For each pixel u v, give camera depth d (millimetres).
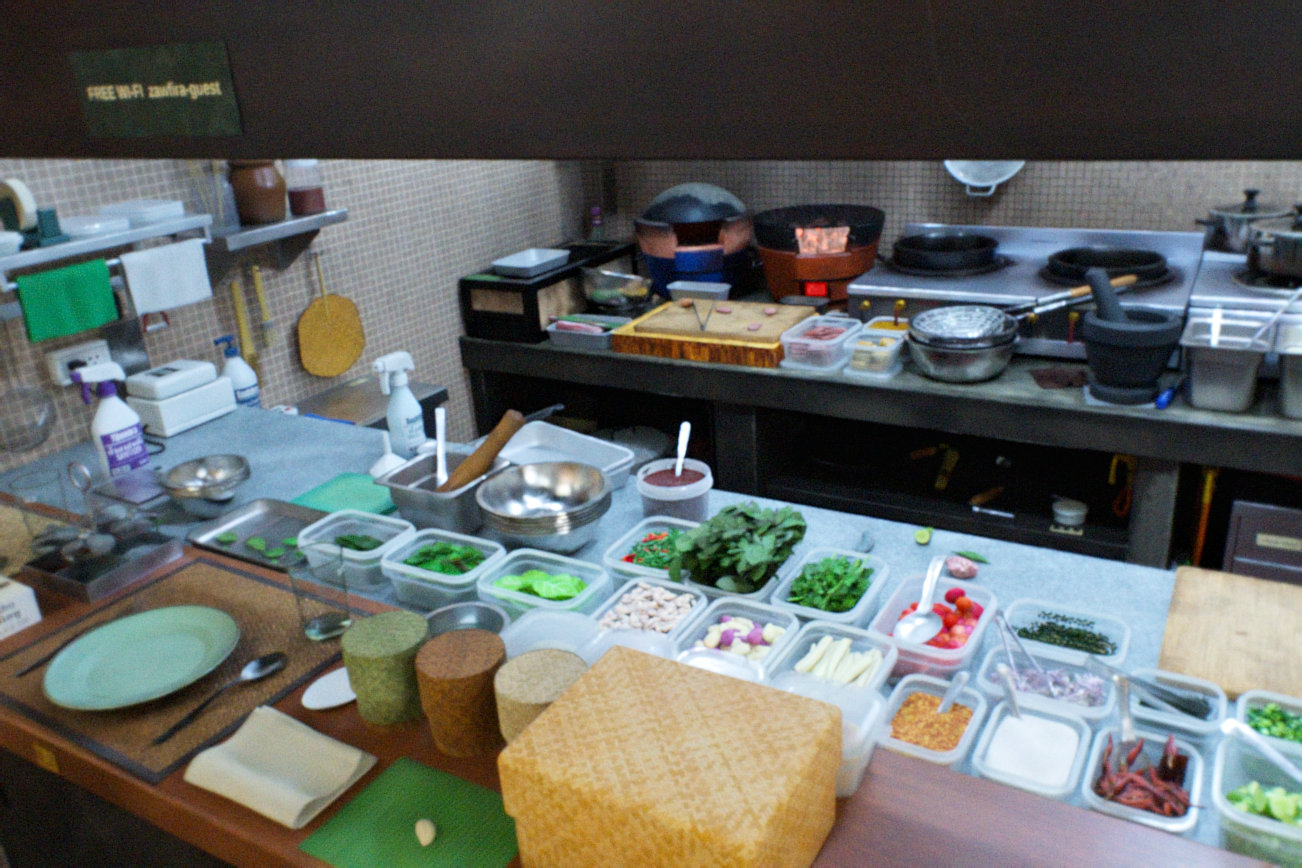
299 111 977
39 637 1396
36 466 2158
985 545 1571
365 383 2873
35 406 2128
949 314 2701
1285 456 2203
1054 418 2427
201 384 2314
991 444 3081
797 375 2750
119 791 1128
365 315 2962
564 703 955
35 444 2160
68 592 1491
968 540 1590
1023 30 638
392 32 888
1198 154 614
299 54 952
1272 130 591
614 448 1891
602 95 805
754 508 1423
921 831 959
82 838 1980
